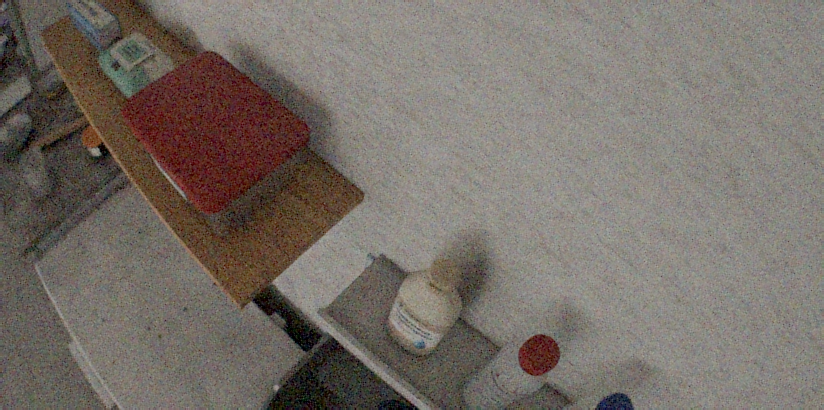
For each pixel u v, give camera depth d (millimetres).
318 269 977
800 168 260
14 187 1139
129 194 1315
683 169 340
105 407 1592
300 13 526
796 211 279
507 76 405
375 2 445
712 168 320
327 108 608
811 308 303
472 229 567
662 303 435
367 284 714
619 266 448
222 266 563
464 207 552
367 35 481
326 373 968
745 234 326
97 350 1020
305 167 677
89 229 1210
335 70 550
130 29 784
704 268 376
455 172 526
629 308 471
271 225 612
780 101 248
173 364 1071
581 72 354
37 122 1304
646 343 483
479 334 703
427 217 612
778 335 345
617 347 521
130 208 1290
